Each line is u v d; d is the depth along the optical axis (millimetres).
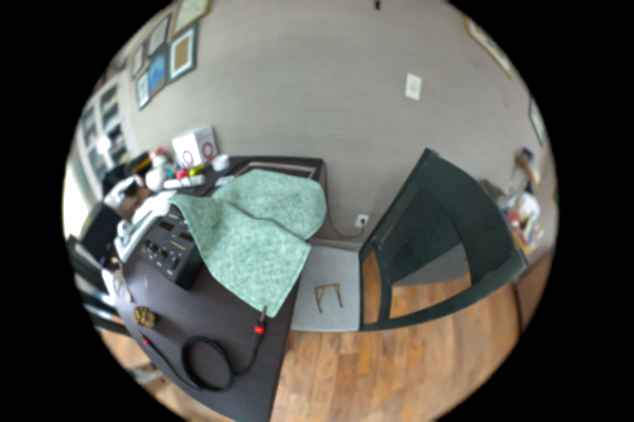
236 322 169
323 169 736
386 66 343
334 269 558
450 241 206
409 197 376
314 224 357
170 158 786
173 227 247
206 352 109
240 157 690
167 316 130
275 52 360
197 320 151
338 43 312
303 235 317
